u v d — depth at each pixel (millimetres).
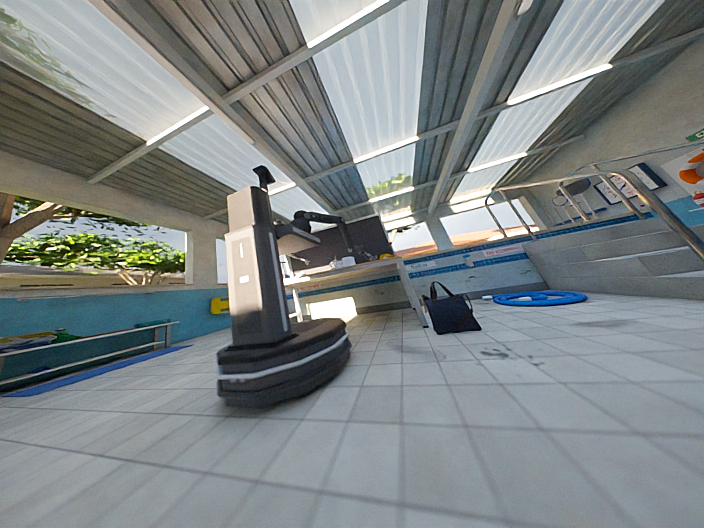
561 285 1462
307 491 291
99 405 775
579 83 2009
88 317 1818
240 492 308
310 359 587
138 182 2355
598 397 375
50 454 499
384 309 2013
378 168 2877
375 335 1117
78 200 2037
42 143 1706
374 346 921
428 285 1930
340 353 707
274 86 1565
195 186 2598
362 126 2094
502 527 215
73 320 1733
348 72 1560
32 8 1017
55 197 1907
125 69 1312
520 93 2033
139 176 2264
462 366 586
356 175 2959
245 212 813
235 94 1520
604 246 1172
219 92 1542
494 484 258
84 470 419
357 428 404
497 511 229
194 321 2666
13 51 1165
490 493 248
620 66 1829
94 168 2074
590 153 2890
